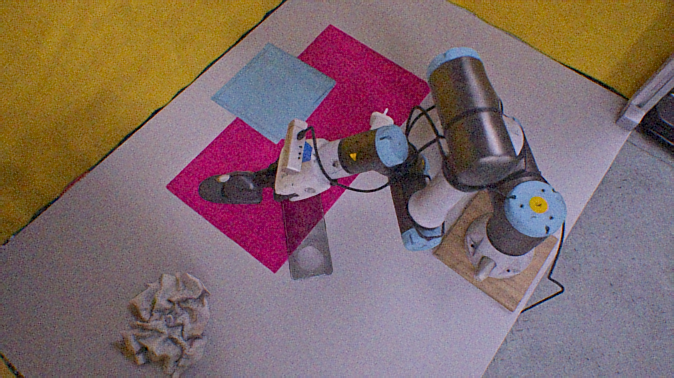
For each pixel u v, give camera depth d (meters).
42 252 0.899
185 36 0.977
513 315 0.859
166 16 0.902
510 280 0.872
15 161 0.821
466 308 0.864
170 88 1.032
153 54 0.935
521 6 1.072
